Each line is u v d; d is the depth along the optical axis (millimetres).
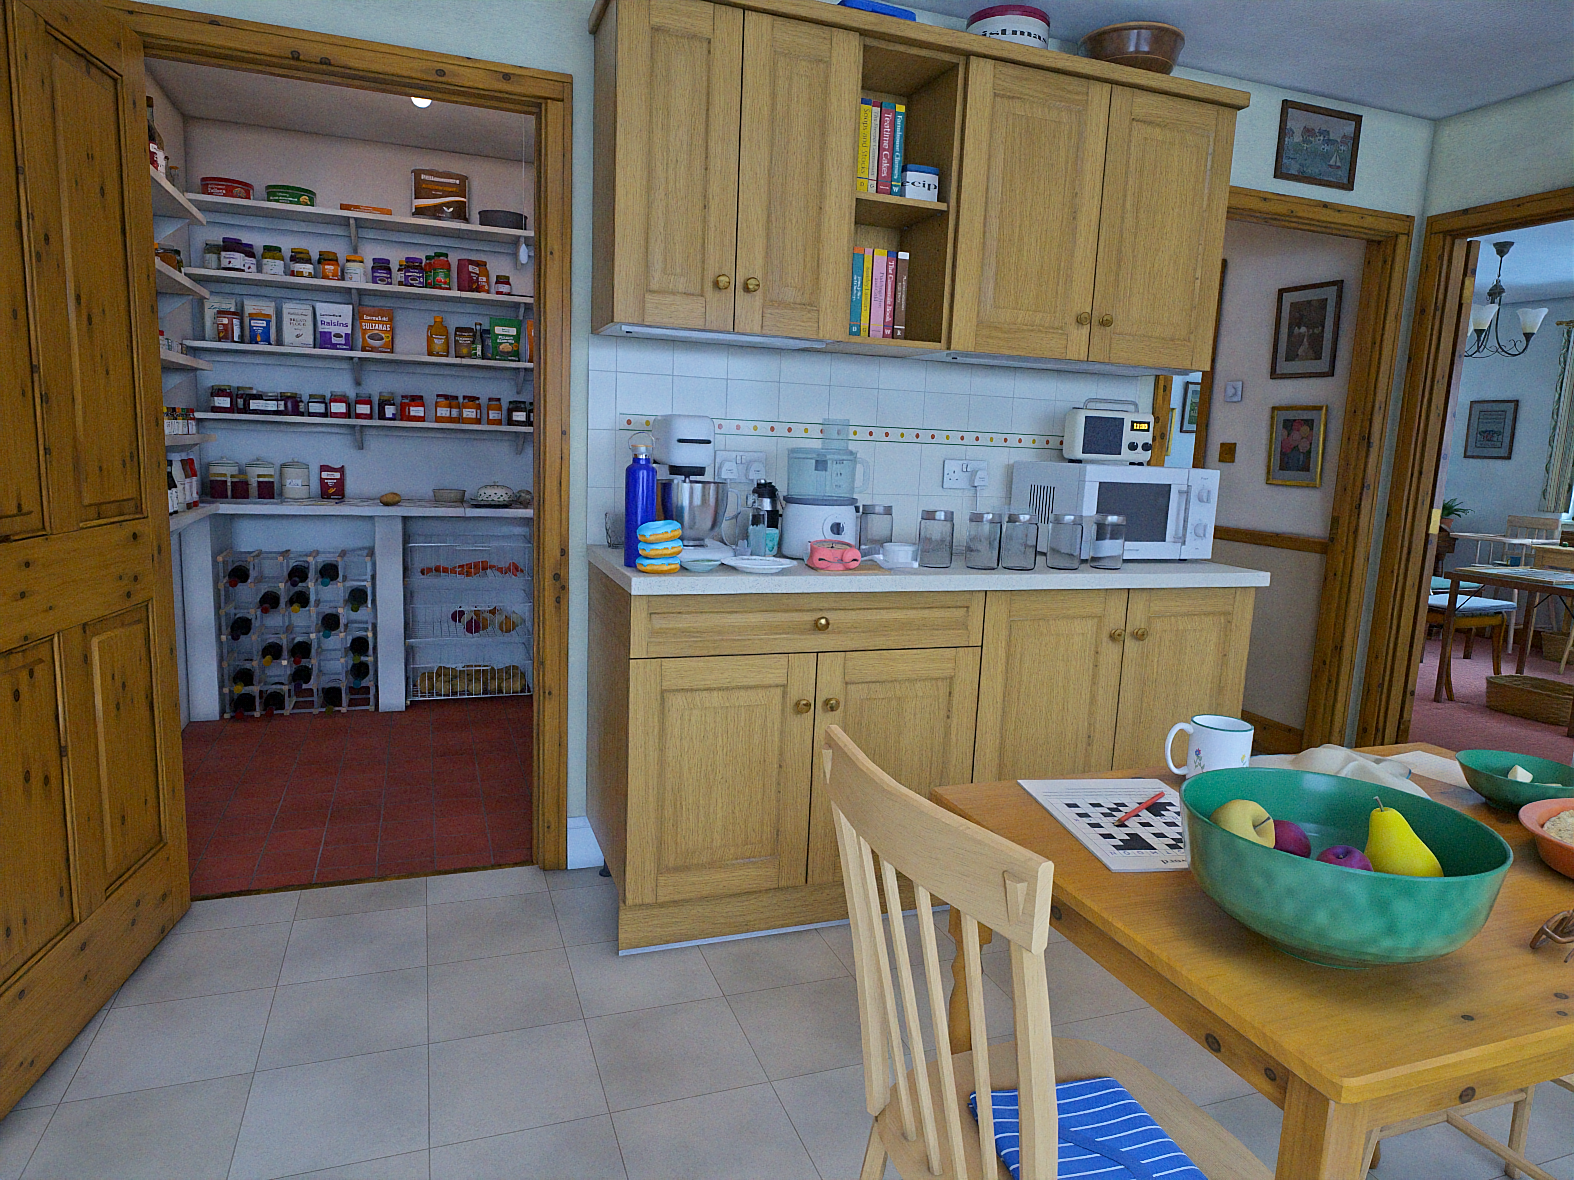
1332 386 3830
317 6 2242
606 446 2618
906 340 2548
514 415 4435
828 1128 1761
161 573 2246
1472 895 823
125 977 2104
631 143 2218
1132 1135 1102
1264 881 867
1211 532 2839
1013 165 2553
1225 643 2729
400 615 4149
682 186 2273
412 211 4215
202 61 2219
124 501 2096
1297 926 857
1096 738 2618
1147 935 956
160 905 2266
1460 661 6316
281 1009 2045
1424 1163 1738
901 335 2565
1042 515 2847
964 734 2472
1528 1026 827
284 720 4007
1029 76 2527
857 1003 2159
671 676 2181
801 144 2353
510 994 2136
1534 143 3125
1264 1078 864
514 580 4747
